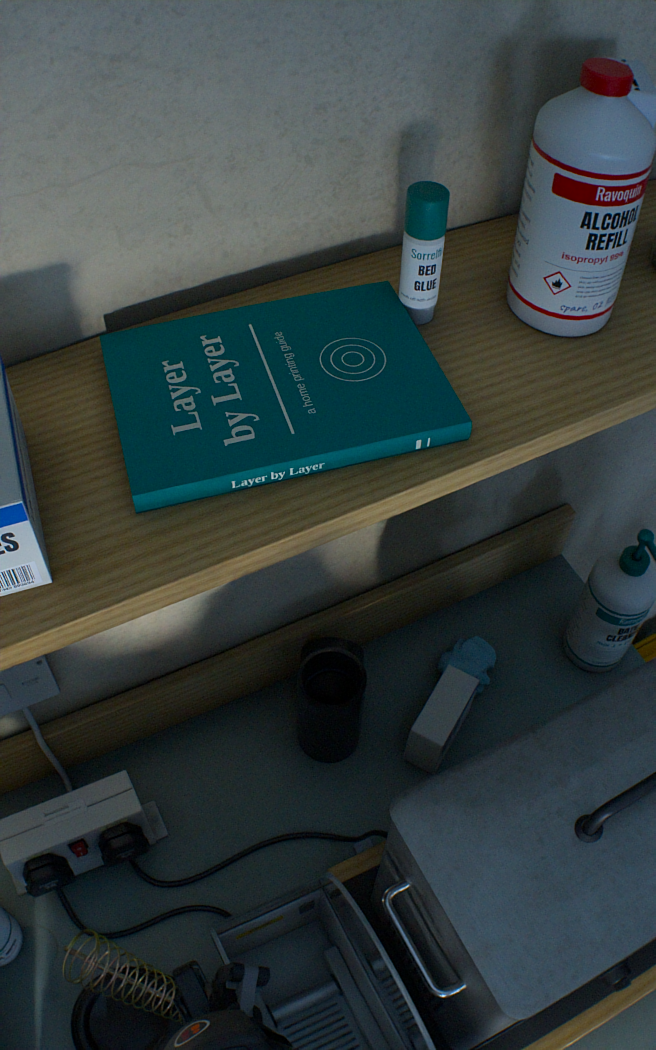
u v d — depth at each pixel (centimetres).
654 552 90.4
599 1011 75.0
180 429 53.8
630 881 57.5
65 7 44.9
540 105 64.5
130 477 51.5
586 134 49.8
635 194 52.3
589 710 66.6
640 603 95.3
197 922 89.5
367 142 60.6
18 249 54.8
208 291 64.2
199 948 87.7
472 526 106.5
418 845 60.5
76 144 51.4
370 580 104.6
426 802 62.5
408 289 59.9
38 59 46.4
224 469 51.7
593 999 75.6
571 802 61.6
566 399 57.0
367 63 55.8
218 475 51.4
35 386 59.1
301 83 54.9
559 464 105.5
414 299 60.2
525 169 68.8
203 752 102.4
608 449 108.6
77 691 94.1
